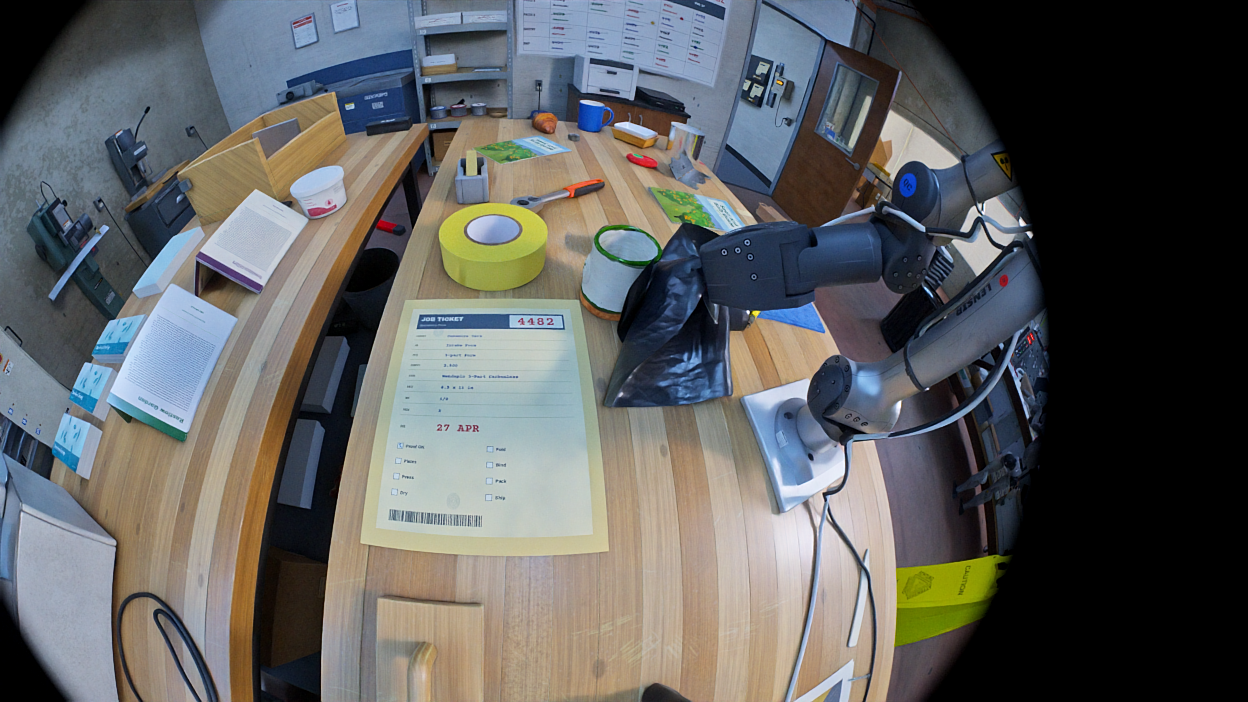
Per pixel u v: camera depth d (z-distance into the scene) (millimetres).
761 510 263
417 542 268
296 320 424
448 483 300
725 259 275
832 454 250
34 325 579
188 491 276
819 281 221
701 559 245
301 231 560
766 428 305
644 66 1851
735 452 305
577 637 216
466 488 297
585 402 346
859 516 227
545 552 262
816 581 196
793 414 291
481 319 411
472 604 231
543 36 1753
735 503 273
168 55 936
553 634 220
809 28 912
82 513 187
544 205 568
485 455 316
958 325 71
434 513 284
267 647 449
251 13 1172
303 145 681
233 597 217
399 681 177
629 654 201
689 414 335
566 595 240
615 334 398
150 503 256
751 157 3005
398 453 317
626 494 291
